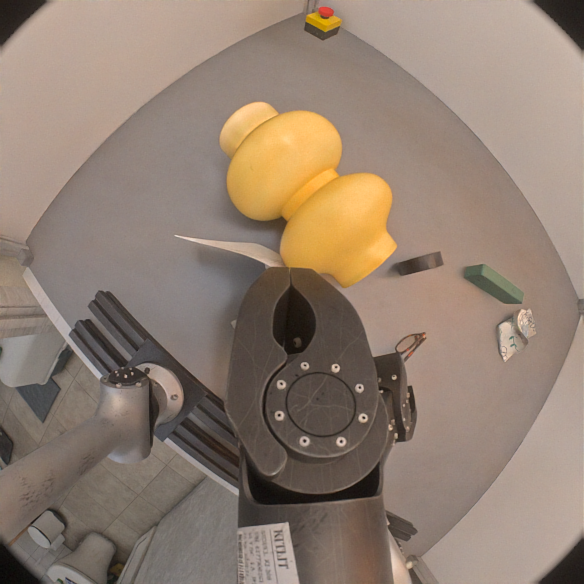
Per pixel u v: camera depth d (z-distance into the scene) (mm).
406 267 427
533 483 391
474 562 341
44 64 185
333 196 284
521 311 466
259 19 435
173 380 377
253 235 456
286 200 332
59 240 412
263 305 130
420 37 397
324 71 486
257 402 92
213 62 459
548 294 539
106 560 835
